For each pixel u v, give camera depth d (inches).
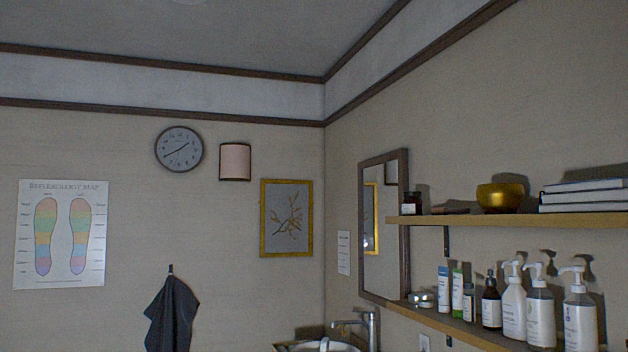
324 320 114.12
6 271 93.23
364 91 90.24
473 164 56.95
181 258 104.46
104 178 100.75
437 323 50.92
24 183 95.54
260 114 113.48
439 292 56.08
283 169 114.23
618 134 37.97
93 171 100.16
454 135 61.15
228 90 111.41
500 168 52.06
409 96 73.83
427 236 67.18
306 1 77.99
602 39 39.69
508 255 50.38
